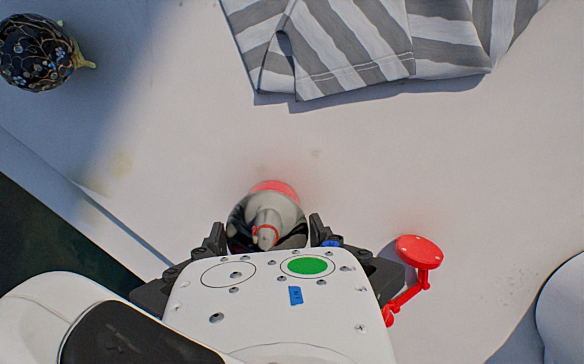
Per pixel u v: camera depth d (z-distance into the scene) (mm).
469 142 301
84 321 55
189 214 328
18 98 301
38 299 54
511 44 268
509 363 369
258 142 306
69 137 310
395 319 357
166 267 362
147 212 329
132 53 287
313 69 273
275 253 191
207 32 281
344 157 308
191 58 287
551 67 281
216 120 302
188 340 67
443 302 349
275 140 305
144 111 301
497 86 286
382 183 314
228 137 306
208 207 326
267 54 273
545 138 298
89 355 51
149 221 332
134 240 354
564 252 329
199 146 309
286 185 310
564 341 322
